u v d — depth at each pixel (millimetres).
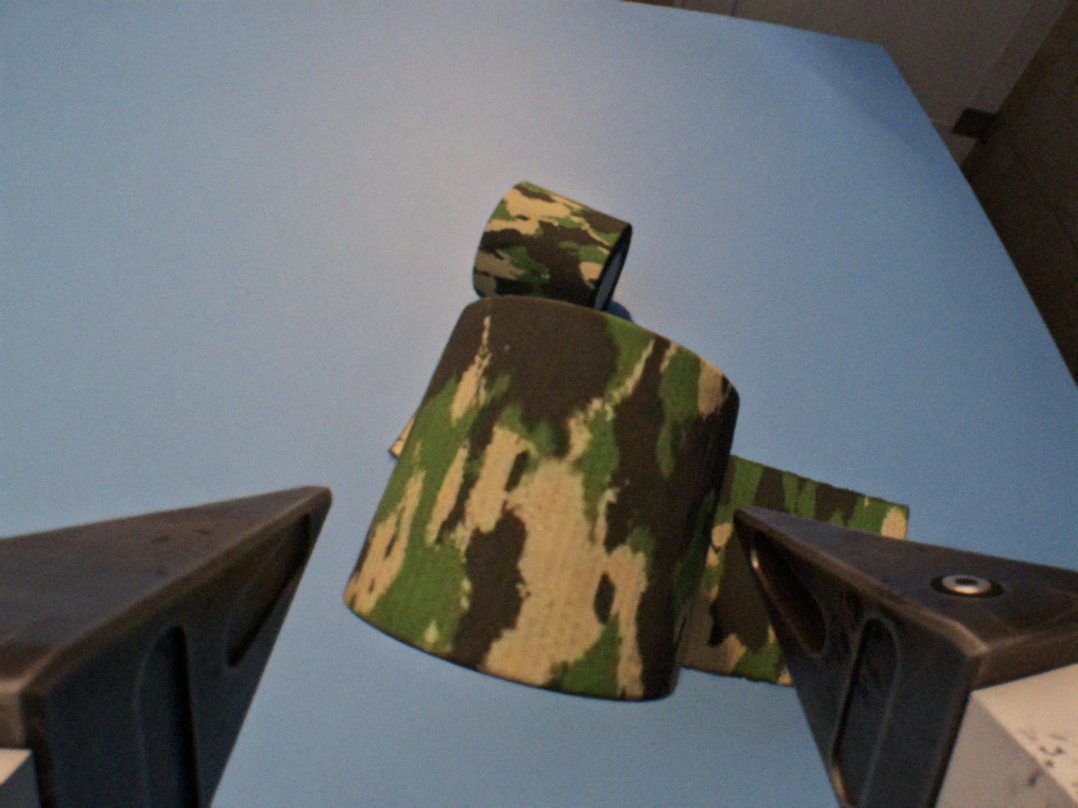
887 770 51
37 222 218
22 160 235
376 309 243
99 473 169
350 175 286
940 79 1480
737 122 395
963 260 365
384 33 369
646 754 166
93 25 307
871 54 519
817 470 249
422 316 248
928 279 344
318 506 75
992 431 284
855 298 320
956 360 309
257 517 61
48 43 287
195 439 187
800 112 423
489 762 154
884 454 262
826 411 269
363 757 145
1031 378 315
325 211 268
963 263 363
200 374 202
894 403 281
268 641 57
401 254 264
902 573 63
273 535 59
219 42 325
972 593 55
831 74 473
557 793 153
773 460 247
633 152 350
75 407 179
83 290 207
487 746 156
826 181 379
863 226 360
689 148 365
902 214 378
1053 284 1431
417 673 164
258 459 191
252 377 208
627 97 384
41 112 256
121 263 220
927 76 1469
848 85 469
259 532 56
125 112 271
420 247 270
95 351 194
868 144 420
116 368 193
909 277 341
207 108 289
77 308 202
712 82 420
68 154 245
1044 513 260
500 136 331
